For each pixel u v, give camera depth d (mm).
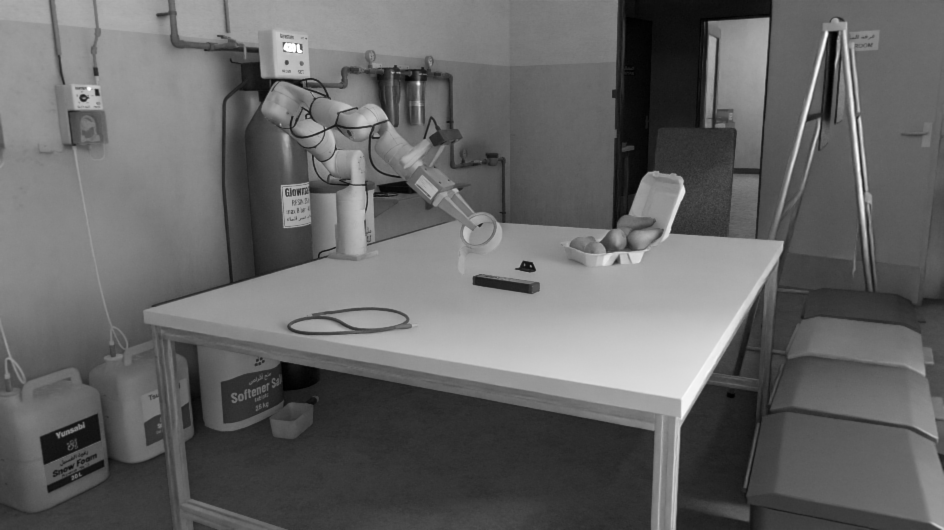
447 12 4769
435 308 1794
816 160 4653
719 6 7913
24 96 2448
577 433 2795
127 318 2865
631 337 1548
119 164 2779
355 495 2372
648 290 1935
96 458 2436
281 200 3096
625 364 1388
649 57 8087
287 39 2997
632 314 1717
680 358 1416
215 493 2397
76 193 2637
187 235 3086
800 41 4597
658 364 1385
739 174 12731
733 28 12443
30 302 2524
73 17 2573
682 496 2336
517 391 1377
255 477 2497
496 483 2433
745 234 6946
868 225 3678
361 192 2372
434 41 4660
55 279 2595
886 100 4352
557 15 5387
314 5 3653
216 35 3132
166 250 2999
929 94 4210
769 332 2632
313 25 3659
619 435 2772
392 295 1924
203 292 1999
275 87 1950
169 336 1805
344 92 3916
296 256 3168
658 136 3752
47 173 2538
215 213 3209
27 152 2472
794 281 4863
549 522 2201
